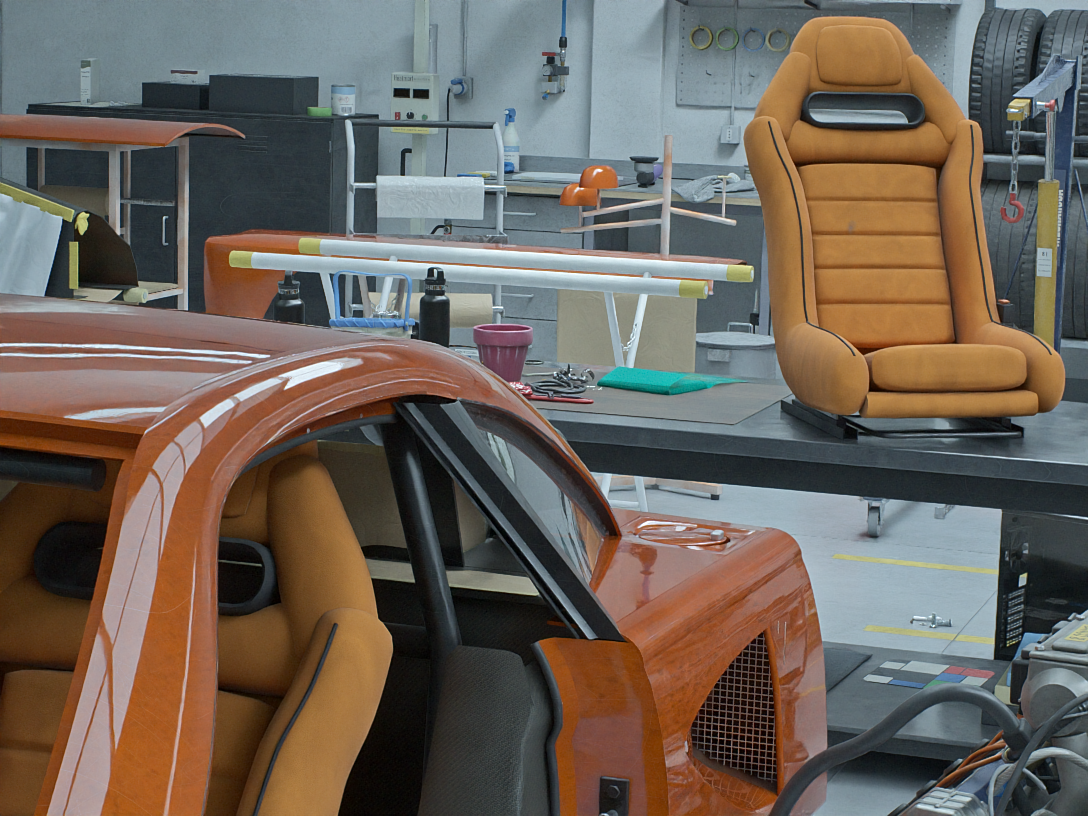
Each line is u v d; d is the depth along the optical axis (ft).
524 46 38.583
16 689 9.785
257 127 38.039
